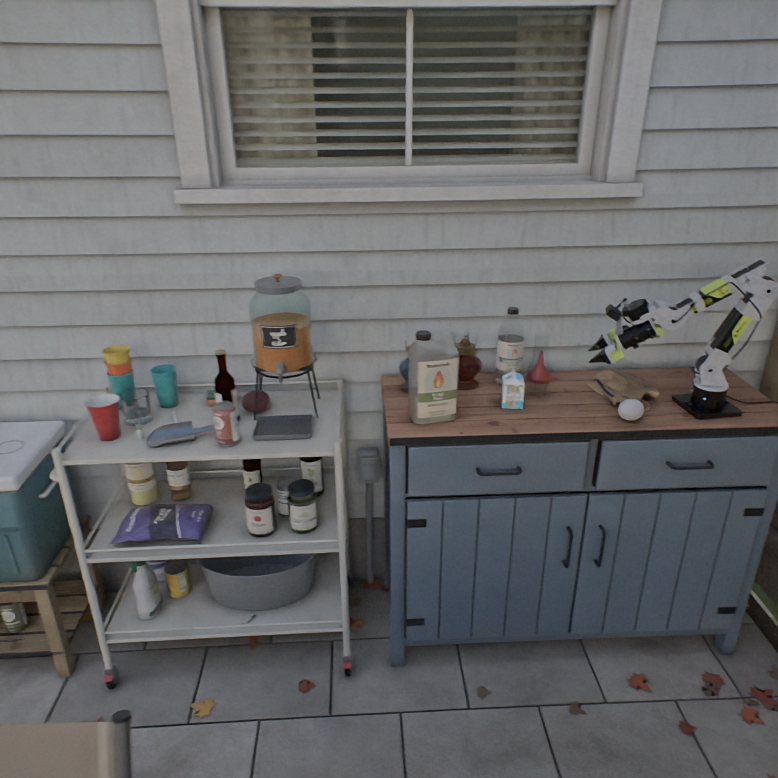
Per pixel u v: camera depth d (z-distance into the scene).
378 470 2.355
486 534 1.997
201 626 2.097
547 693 2.140
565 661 2.257
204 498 2.243
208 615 2.186
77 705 2.116
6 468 1.923
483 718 2.057
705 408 1.955
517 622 2.155
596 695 2.133
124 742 0.974
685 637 2.355
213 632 2.118
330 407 2.106
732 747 1.972
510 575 2.070
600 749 1.963
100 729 0.974
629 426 1.893
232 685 2.175
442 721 2.048
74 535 1.911
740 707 2.095
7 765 0.979
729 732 2.016
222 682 2.186
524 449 1.876
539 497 1.951
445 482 1.910
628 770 1.905
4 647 2.183
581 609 2.145
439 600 2.102
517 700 2.116
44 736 0.977
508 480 1.918
